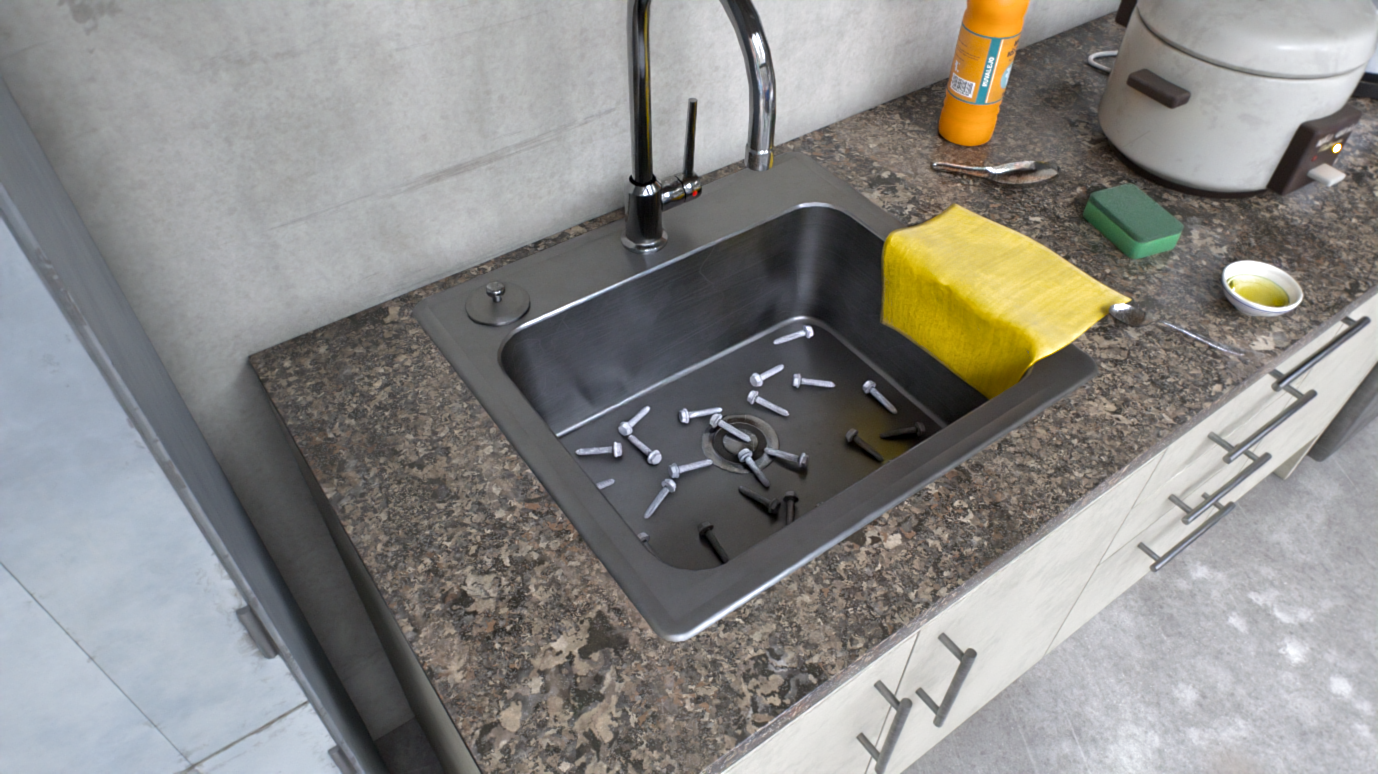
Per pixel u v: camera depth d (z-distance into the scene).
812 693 0.711
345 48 0.815
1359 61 1.029
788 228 1.143
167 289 0.851
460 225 1.002
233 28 0.752
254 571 0.640
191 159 0.794
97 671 0.472
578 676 0.715
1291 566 1.793
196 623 0.493
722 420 1.105
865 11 1.174
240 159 0.819
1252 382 0.976
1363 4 1.056
